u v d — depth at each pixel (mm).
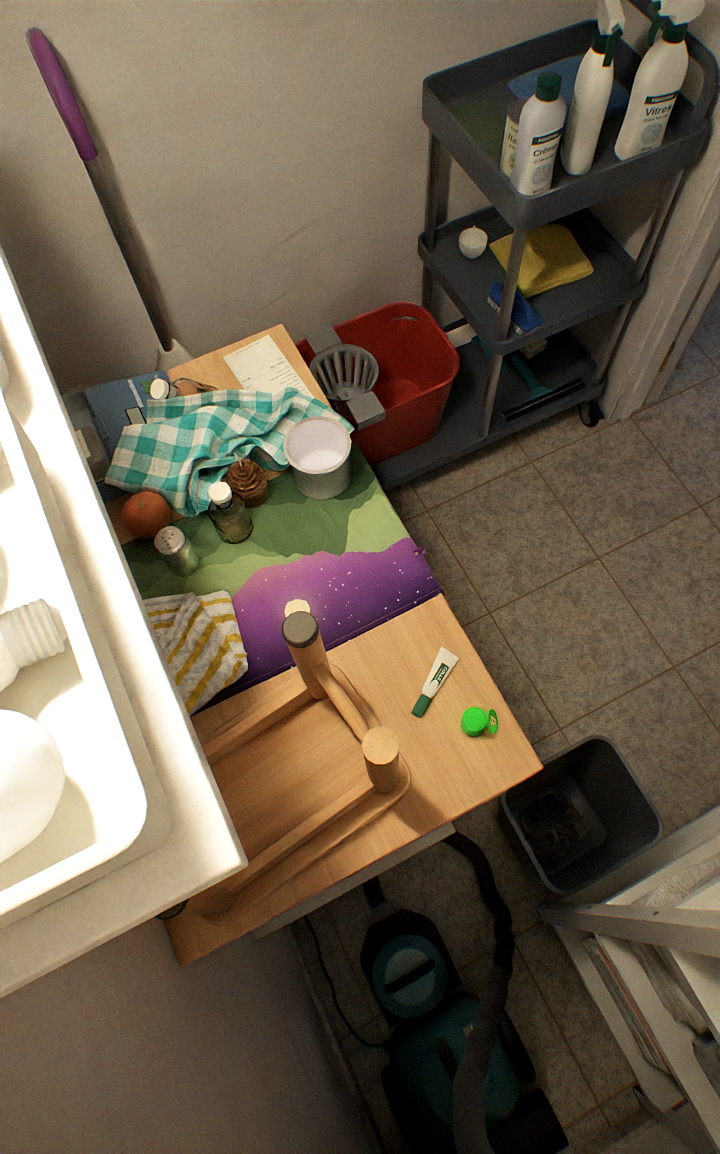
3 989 294
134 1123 538
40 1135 425
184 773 326
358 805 835
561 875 1558
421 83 1451
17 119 1169
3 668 317
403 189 1653
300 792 842
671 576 1928
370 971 1520
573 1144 1442
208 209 1465
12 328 434
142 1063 596
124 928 307
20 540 372
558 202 1288
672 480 2046
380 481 1905
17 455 314
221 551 991
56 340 1556
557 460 2081
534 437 2114
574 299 1675
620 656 1844
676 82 1240
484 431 1918
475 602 1913
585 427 2124
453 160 1650
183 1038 708
